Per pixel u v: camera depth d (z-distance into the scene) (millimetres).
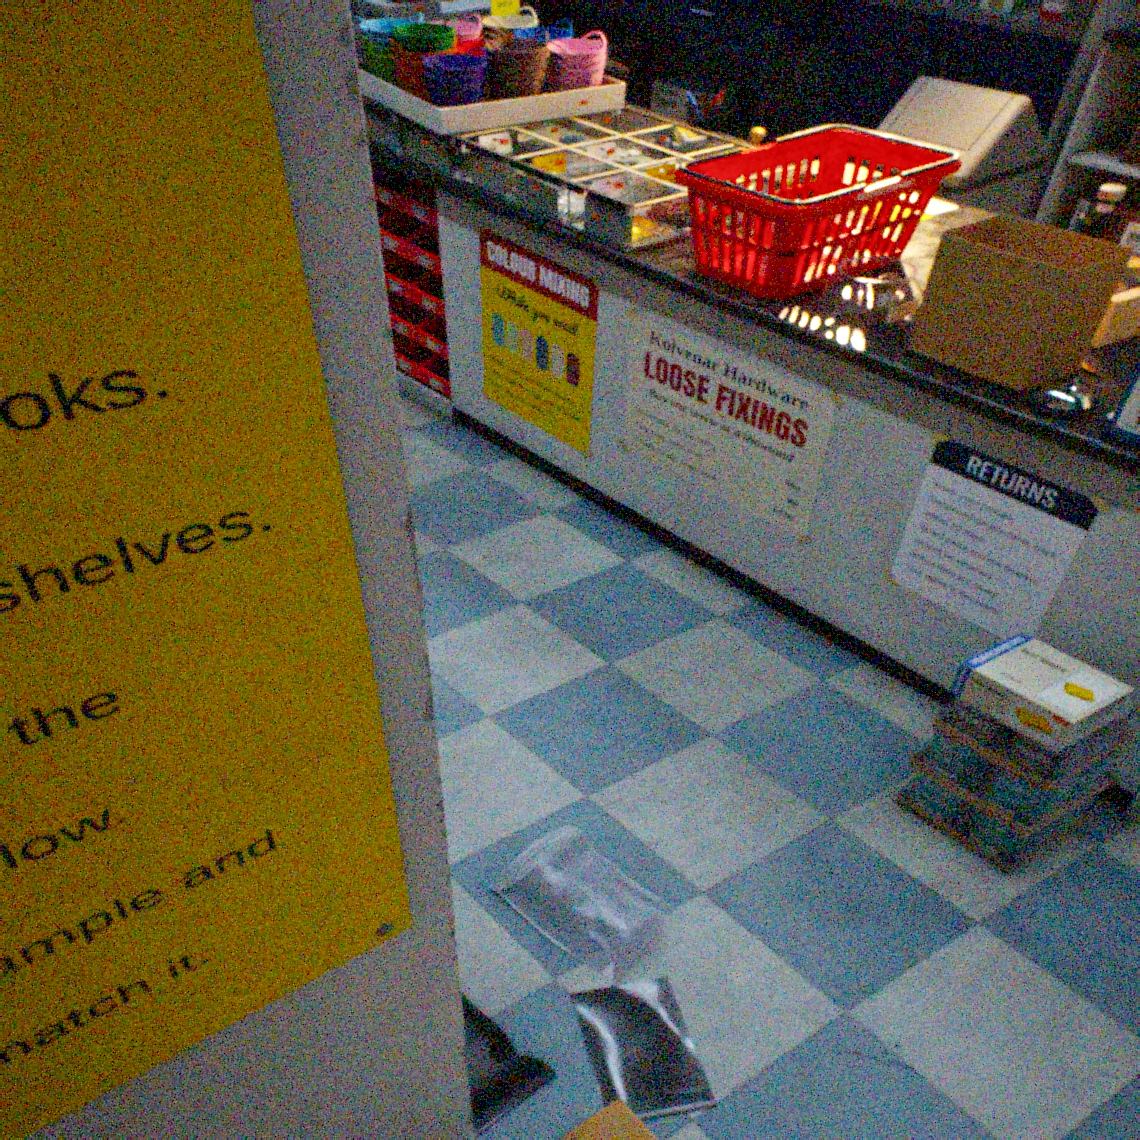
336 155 308
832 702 2501
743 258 2281
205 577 367
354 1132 720
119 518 335
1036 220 4171
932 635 2382
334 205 316
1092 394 1916
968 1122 1795
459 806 2254
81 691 369
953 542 2213
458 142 2728
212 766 427
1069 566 2049
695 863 2152
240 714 417
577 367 2835
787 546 2579
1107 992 1969
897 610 2421
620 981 1959
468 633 2672
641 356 2629
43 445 309
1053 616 2131
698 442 2628
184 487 341
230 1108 611
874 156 2426
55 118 263
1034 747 1945
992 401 1970
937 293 2014
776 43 4446
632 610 2748
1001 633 2241
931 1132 1782
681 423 2640
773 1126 1781
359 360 352
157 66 268
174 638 376
